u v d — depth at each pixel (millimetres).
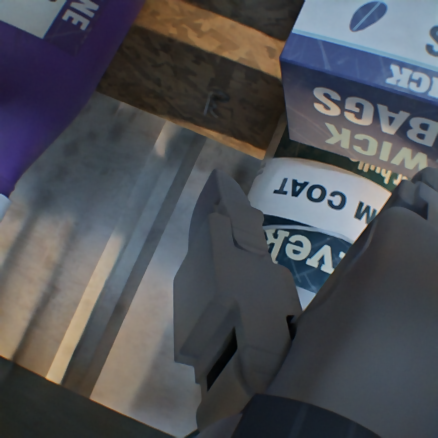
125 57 567
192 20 446
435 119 291
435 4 297
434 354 96
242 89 531
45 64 278
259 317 121
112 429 510
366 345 96
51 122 288
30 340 841
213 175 181
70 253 877
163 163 952
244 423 76
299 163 475
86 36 288
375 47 294
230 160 933
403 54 289
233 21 424
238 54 470
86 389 844
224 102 567
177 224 901
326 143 382
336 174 459
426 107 284
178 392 840
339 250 442
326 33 303
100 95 943
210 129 665
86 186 909
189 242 175
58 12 283
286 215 460
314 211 452
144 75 592
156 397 836
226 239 142
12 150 279
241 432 74
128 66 586
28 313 855
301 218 453
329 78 300
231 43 457
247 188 923
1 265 869
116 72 614
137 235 924
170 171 953
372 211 455
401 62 288
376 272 109
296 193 464
